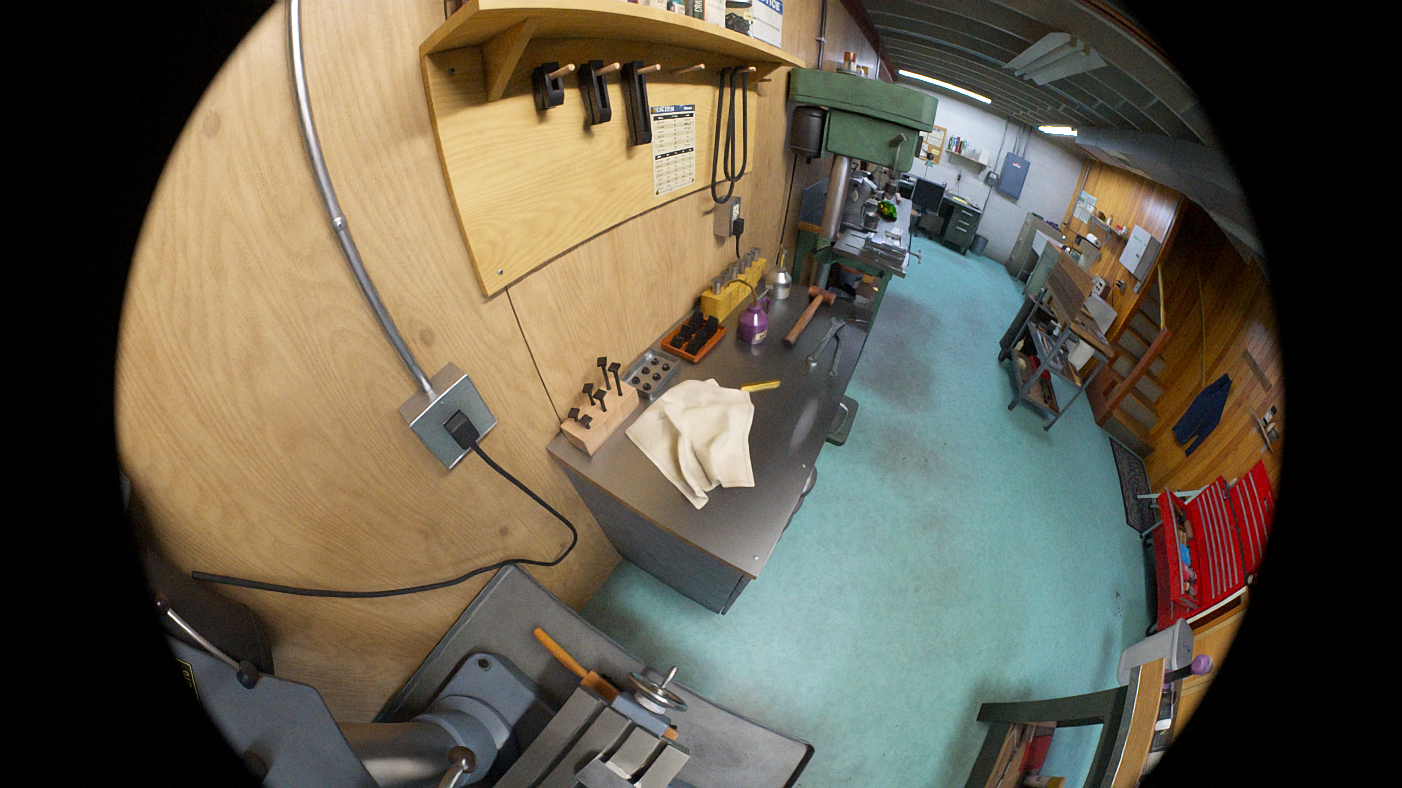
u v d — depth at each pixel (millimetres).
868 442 1773
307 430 236
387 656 386
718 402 753
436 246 325
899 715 862
